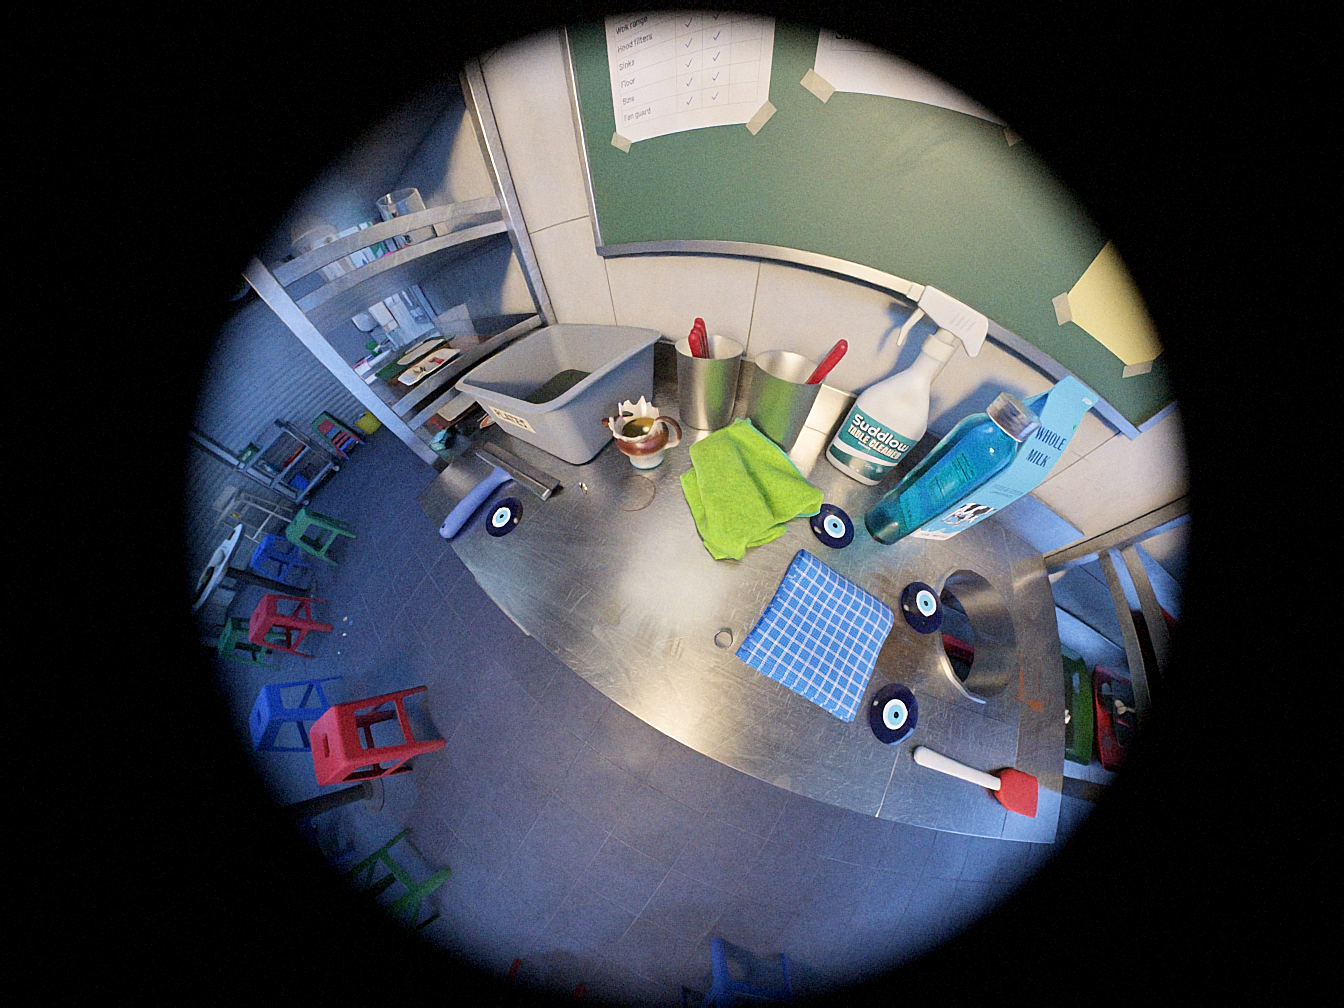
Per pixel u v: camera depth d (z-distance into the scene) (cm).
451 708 75.8
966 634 53.2
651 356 35.8
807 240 18.7
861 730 17.4
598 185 19.8
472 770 62.5
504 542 29.2
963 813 10.0
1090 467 13.7
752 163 13.8
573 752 73.0
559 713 81.3
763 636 22.7
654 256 28.6
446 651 89.9
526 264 33.5
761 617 24.3
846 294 22.3
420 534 126.0
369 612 94.4
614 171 17.8
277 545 114.0
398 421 28.1
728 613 24.8
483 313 54.5
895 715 17.1
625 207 22.1
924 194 9.4
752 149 12.5
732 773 69.8
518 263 36.4
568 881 41.9
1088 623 23.7
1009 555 25.9
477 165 17.8
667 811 61.8
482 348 37.4
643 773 70.1
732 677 21.4
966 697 17.0
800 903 35.9
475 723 74.2
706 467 30.6
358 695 67.7
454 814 49.5
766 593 25.8
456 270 42.1
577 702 84.3
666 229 23.6
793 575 25.7
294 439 125.8
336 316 22.4
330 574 104.4
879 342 24.7
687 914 36.4
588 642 23.1
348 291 14.2
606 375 29.2
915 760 14.4
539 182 20.8
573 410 27.4
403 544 121.6
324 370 133.4
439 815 47.4
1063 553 22.3
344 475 168.0
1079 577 21.9
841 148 9.6
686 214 21.1
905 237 13.4
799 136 10.0
